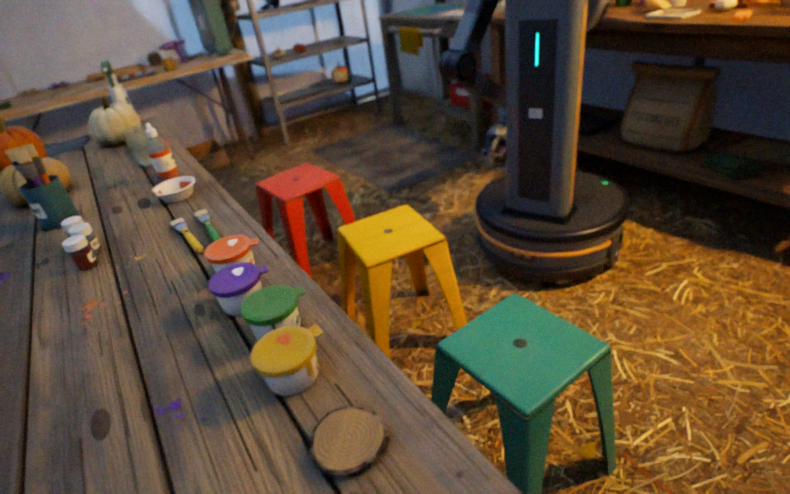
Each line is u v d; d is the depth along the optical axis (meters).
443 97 3.922
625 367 1.468
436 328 1.740
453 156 3.051
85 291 0.848
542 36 1.432
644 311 1.658
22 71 3.069
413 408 0.533
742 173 1.855
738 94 2.220
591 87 2.861
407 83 4.479
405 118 3.871
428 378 1.548
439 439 0.495
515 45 1.495
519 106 1.591
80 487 0.508
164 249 0.939
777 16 1.579
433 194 2.650
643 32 1.873
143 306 0.781
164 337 0.705
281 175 2.035
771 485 1.121
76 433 0.573
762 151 1.993
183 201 1.129
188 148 3.683
